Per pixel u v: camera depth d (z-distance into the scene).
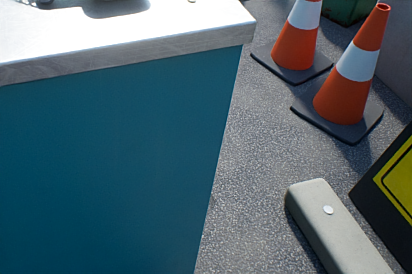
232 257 1.268
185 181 0.728
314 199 1.301
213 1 0.539
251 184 1.461
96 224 0.744
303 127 1.656
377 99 1.768
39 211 0.676
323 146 1.583
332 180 1.468
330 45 2.055
